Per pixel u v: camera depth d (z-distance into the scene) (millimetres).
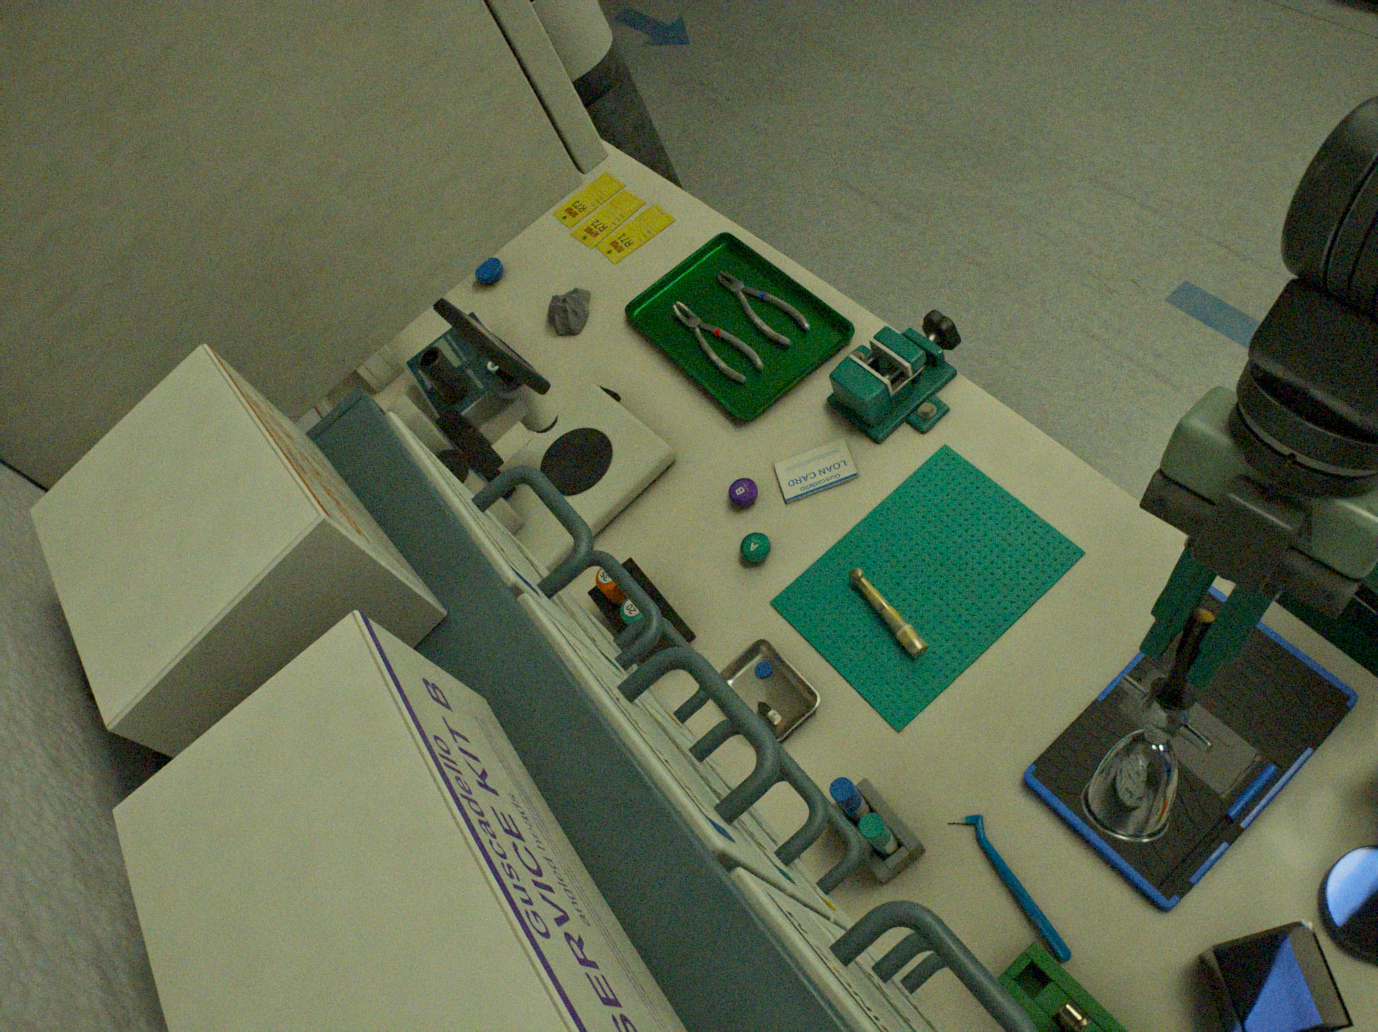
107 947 247
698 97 3031
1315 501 351
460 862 200
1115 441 1963
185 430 311
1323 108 2209
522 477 428
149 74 344
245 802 226
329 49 380
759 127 2851
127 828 235
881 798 845
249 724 238
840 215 2550
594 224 1431
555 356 1316
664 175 2202
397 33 392
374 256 451
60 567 299
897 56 2821
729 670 987
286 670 243
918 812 865
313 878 210
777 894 286
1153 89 2422
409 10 389
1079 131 2430
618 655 463
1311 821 746
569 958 201
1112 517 942
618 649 547
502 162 462
